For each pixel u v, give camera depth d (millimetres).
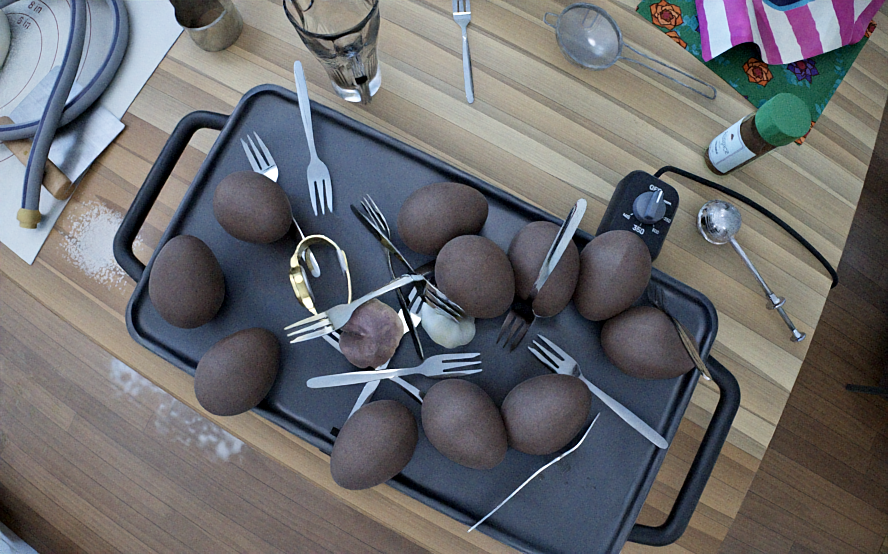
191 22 436
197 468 1264
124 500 1252
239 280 357
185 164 427
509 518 338
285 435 400
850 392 1284
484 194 361
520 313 329
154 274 299
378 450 288
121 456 1266
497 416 302
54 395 1285
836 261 417
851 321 1308
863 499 1247
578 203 252
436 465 342
